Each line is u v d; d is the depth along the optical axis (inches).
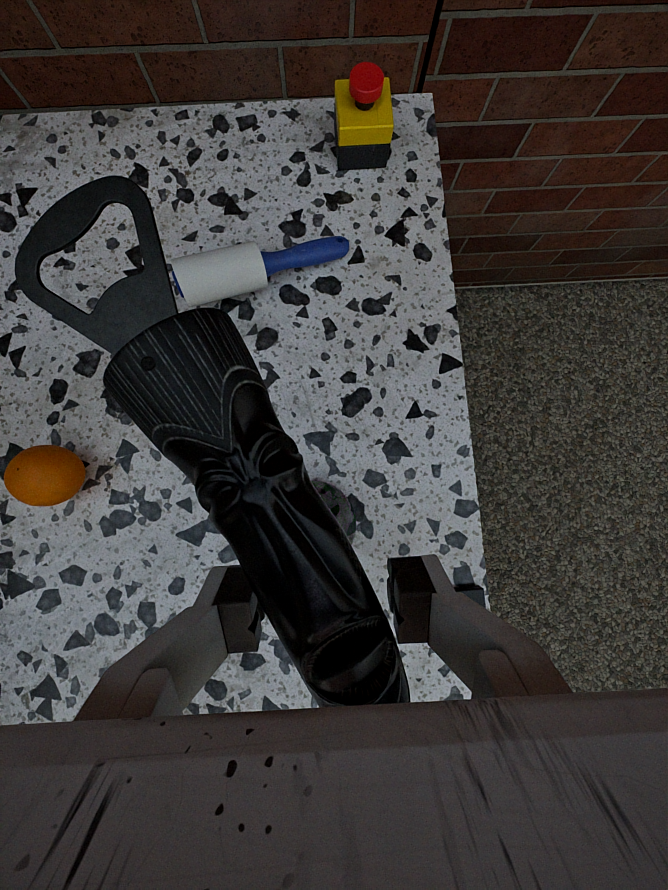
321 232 17.11
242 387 2.90
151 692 2.38
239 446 2.85
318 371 16.43
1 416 16.03
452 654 3.14
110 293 3.11
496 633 2.72
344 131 15.47
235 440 2.83
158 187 17.23
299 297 16.77
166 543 15.58
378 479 15.98
